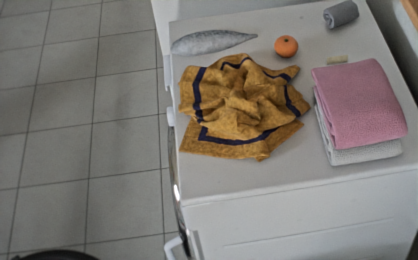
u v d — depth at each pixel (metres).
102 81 2.595
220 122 1.192
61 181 2.192
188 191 1.137
